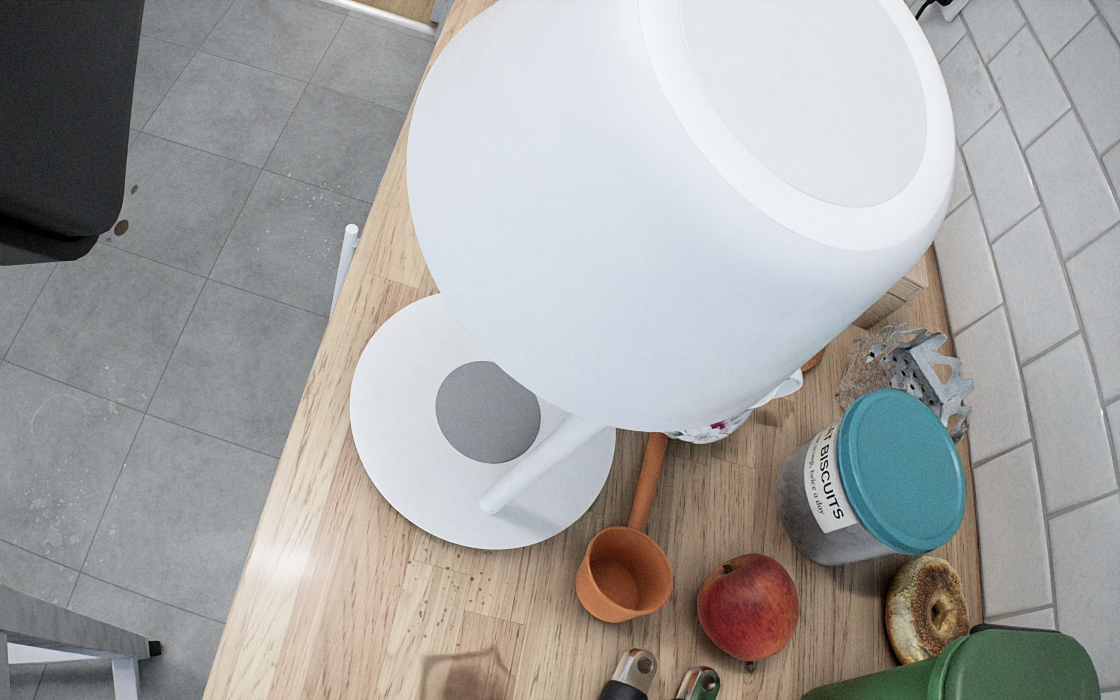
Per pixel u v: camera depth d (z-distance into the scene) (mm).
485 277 230
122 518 1205
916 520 421
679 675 431
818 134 173
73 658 898
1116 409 439
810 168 170
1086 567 421
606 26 170
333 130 1783
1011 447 543
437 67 260
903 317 659
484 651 412
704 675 412
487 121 213
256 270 1531
